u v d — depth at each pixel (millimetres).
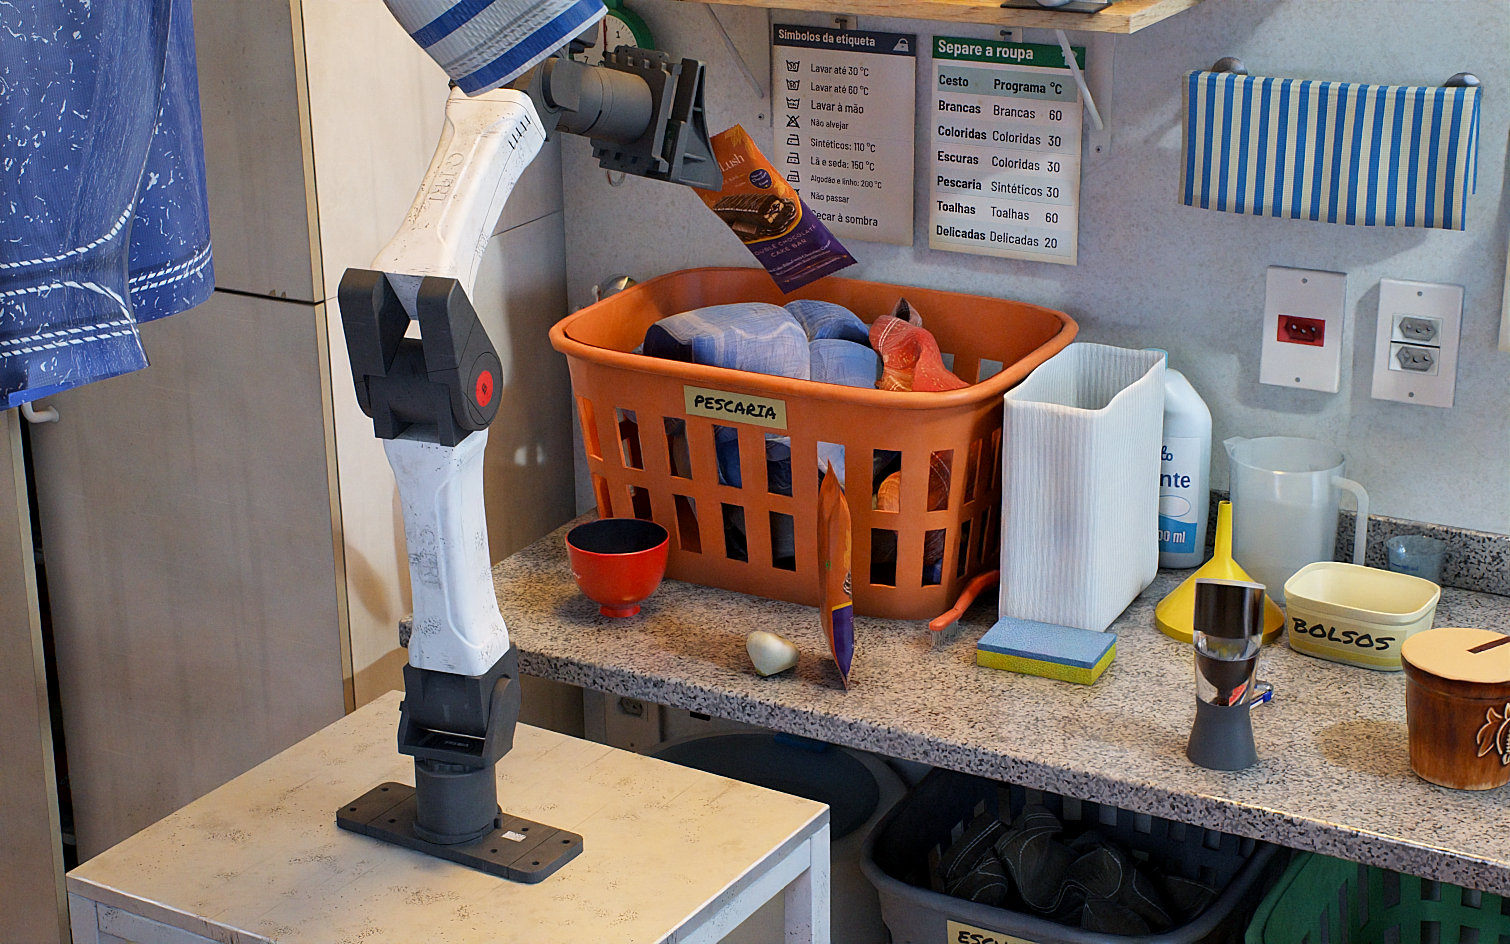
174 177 999
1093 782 2107
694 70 2042
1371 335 2448
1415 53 2347
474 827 1957
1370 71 2371
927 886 2508
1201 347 2535
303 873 1937
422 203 1840
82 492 2720
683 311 2704
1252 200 2402
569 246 2867
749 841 1976
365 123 2510
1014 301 2575
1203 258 2505
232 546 2639
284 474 2573
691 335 2462
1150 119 2487
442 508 1867
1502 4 2298
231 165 2480
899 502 2354
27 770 2846
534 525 2902
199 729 2746
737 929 2545
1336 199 2364
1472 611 2420
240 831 2003
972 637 2370
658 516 2491
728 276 2710
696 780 2077
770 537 2434
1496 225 2360
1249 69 2425
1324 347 2462
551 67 1901
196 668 2720
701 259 2787
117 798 2842
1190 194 2434
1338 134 2347
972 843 2485
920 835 2489
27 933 2936
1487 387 2410
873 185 2648
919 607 2405
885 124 2620
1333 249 2440
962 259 2632
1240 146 2393
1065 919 2395
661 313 2678
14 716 2831
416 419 1845
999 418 2381
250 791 2069
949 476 2349
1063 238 2562
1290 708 2218
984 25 2541
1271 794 2063
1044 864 2459
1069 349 2462
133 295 989
